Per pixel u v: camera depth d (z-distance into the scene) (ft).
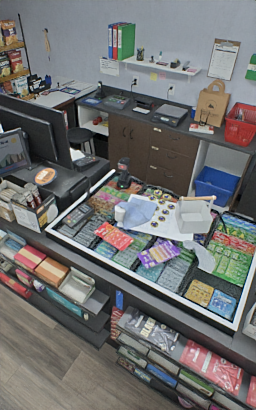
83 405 5.669
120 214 4.961
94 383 5.969
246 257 4.707
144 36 8.970
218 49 7.981
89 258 4.643
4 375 6.038
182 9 7.966
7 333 6.713
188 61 8.452
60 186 5.432
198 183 9.686
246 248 4.861
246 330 3.713
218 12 7.559
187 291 4.245
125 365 5.330
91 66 10.680
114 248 4.818
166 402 5.745
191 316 3.948
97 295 4.766
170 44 8.693
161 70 9.331
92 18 9.538
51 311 6.083
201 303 4.106
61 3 9.819
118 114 9.497
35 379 5.996
